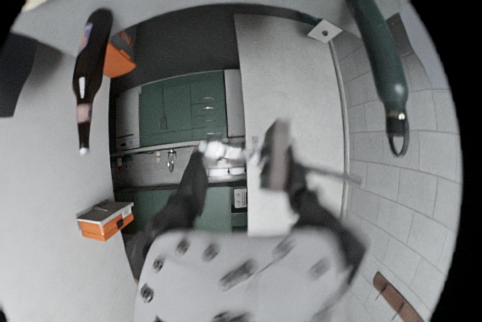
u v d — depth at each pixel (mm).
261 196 1066
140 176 2687
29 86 217
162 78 1935
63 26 99
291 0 169
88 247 673
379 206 606
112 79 1546
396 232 424
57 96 434
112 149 2056
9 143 156
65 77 459
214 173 2578
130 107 1949
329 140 987
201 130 1976
